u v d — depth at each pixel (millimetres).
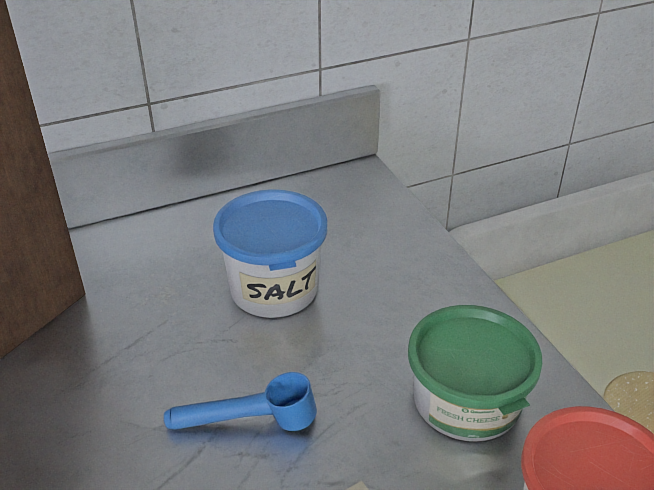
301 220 729
